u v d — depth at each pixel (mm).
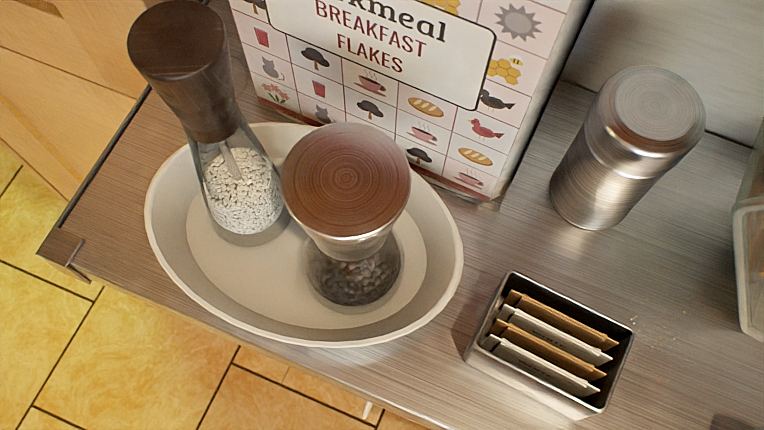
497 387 379
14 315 1384
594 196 376
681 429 372
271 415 1316
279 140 416
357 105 381
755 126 425
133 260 404
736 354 388
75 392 1328
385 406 392
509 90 303
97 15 463
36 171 999
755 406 377
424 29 293
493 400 376
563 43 275
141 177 425
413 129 376
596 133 336
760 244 414
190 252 400
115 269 402
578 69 445
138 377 1340
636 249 411
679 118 325
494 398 377
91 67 551
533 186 427
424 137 378
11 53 598
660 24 382
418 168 416
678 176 431
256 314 384
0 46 597
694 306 398
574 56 435
